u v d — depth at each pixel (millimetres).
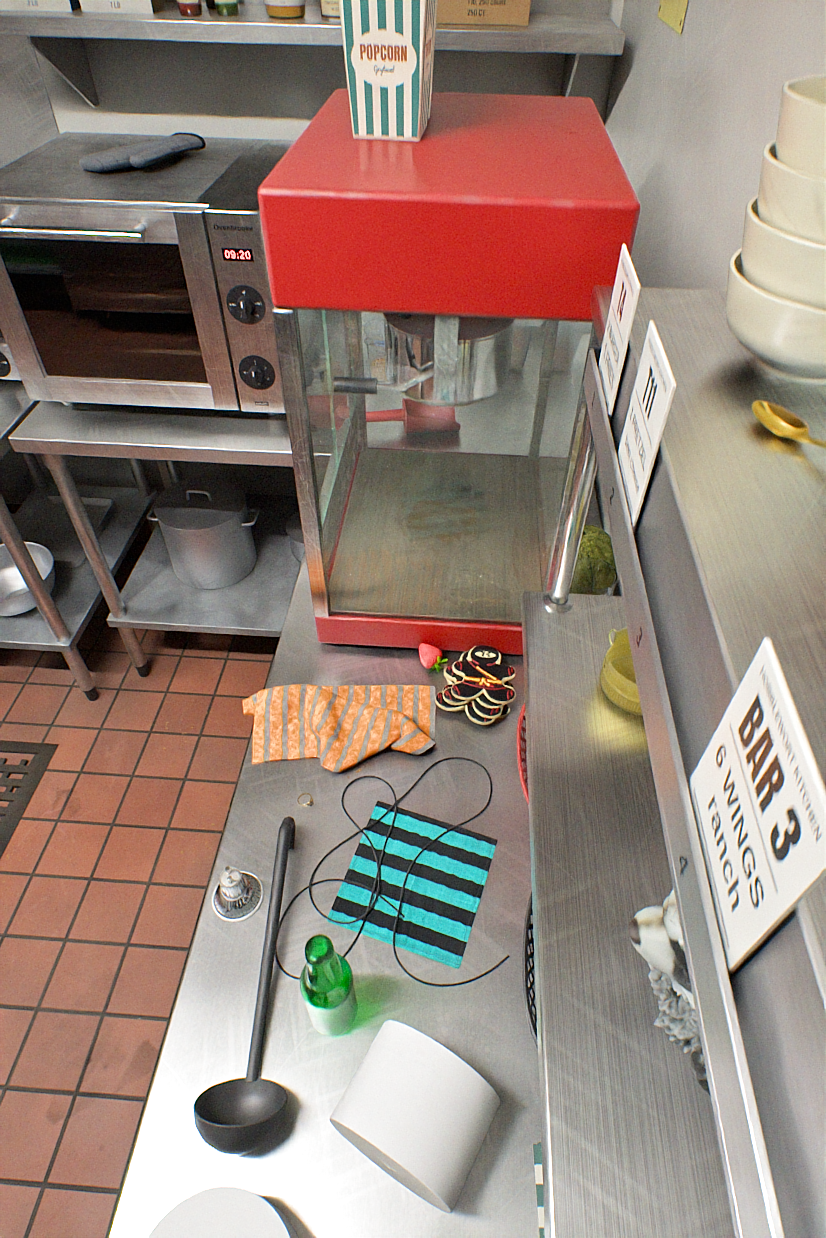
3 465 2535
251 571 2236
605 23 1458
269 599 2150
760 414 500
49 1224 1356
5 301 1484
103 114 1758
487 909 889
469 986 826
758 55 770
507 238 718
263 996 792
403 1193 695
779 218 472
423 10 747
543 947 636
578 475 792
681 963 485
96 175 1476
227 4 1419
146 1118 733
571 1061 575
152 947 1711
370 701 1107
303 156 783
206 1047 779
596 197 697
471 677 1097
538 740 791
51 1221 1359
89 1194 1388
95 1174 1410
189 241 1375
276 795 995
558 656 878
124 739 2123
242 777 1014
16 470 2547
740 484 449
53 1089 1507
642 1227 504
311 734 1061
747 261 509
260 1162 710
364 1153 697
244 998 814
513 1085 759
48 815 1947
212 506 2064
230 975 830
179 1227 618
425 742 1028
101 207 1345
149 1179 699
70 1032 1582
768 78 739
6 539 1745
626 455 454
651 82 1251
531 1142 725
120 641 2396
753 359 570
